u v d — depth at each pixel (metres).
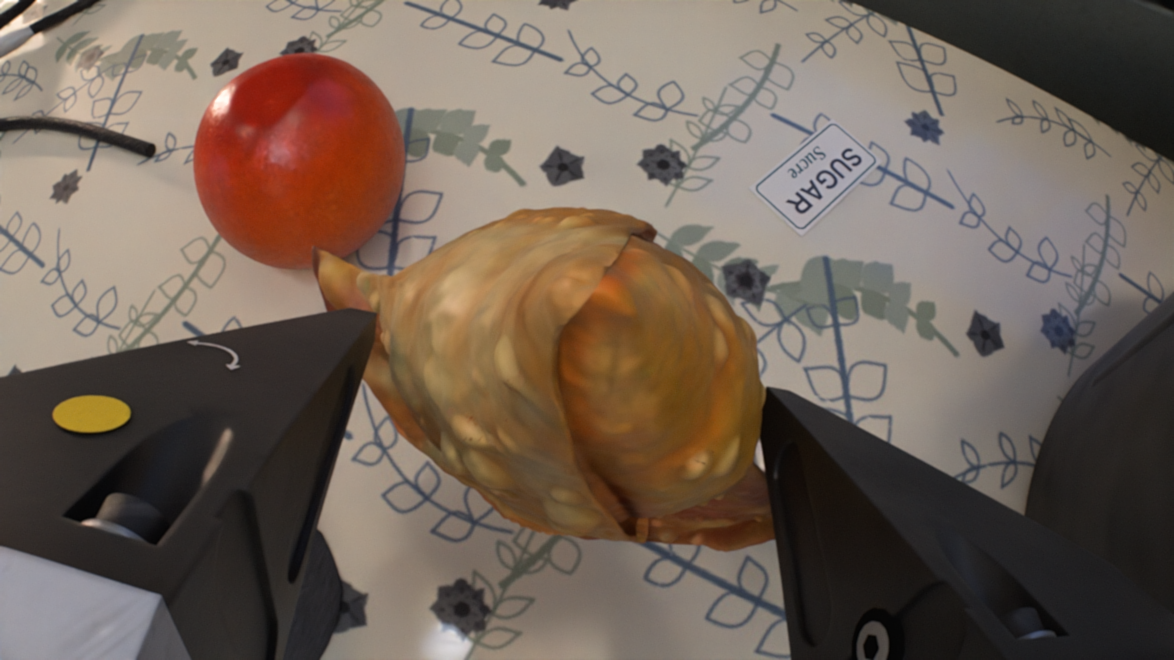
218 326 0.253
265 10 0.318
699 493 0.085
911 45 0.311
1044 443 0.233
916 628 0.058
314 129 0.199
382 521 0.227
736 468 0.089
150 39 0.314
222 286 0.259
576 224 0.080
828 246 0.267
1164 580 0.134
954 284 0.262
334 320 0.088
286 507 0.060
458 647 0.212
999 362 0.250
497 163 0.280
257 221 0.204
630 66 0.300
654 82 0.296
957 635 0.052
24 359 0.246
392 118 0.227
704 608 0.217
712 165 0.280
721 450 0.077
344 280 0.114
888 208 0.274
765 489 0.107
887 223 0.272
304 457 0.064
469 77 0.297
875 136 0.288
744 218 0.271
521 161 0.280
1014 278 0.263
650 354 0.055
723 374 0.077
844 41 0.310
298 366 0.070
